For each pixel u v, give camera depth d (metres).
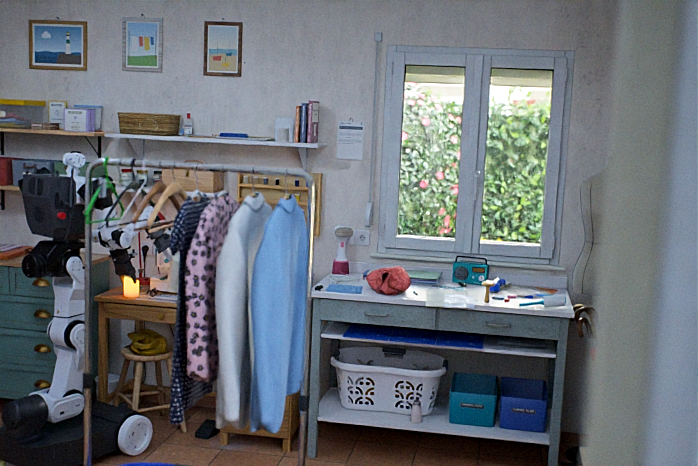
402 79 4.815
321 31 4.877
